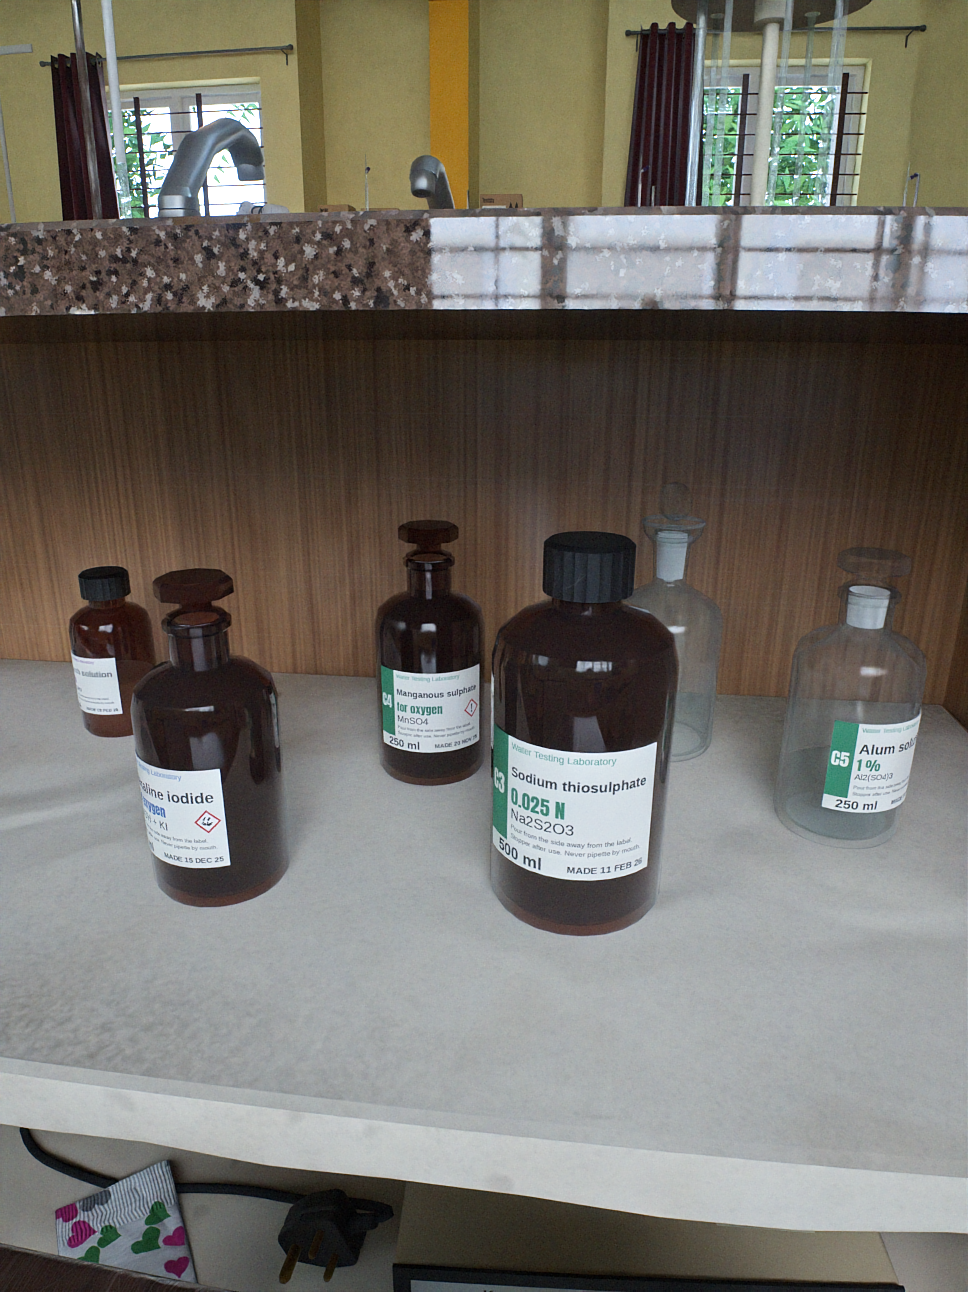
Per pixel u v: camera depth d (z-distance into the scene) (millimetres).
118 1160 565
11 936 370
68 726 582
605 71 5723
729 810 477
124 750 547
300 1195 526
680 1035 318
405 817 470
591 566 339
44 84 5682
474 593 645
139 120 5710
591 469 605
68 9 5512
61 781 506
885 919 384
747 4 808
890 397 564
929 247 168
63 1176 552
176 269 188
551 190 6006
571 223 175
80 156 5740
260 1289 485
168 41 5505
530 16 5672
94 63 5602
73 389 633
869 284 172
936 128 5578
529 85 5809
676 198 5343
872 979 346
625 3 5123
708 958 359
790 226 170
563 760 345
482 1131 279
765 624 624
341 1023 324
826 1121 281
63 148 5718
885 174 5240
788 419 577
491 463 612
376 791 497
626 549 343
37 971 349
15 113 5765
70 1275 241
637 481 603
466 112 5428
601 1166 275
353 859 430
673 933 375
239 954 361
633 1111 285
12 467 660
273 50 5448
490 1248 391
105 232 187
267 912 389
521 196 5644
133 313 196
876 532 593
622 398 587
